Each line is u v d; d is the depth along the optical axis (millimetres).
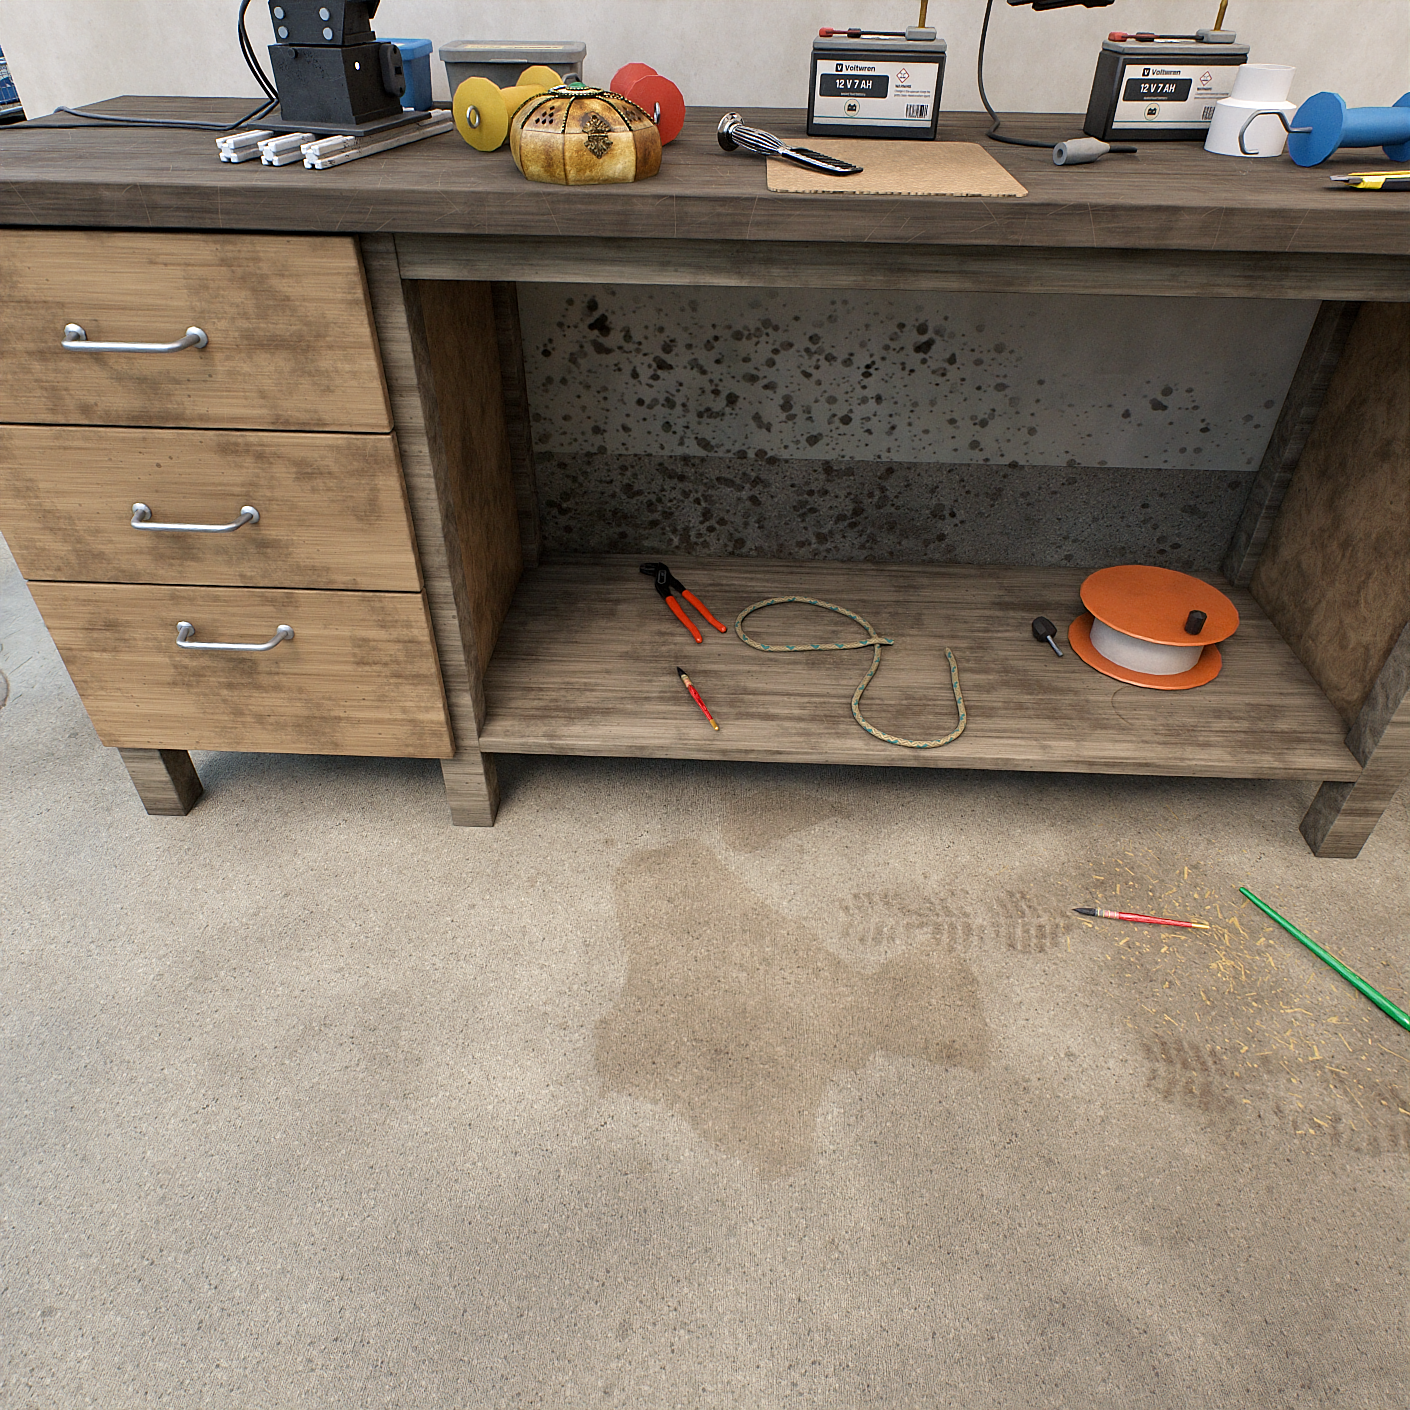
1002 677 1497
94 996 1234
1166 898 1380
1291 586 1571
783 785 1554
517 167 1001
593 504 1746
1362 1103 1140
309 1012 1219
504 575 1593
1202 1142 1101
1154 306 1507
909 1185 1060
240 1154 1078
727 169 1006
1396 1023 1225
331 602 1212
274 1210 1031
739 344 1566
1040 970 1282
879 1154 1086
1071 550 1765
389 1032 1199
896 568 1750
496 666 1504
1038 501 1710
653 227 931
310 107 1034
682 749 1367
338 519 1142
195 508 1140
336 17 982
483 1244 1007
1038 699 1455
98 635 1256
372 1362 923
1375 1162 1086
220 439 1087
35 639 1845
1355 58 1307
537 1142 1092
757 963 1285
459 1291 972
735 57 1333
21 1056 1168
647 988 1252
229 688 1301
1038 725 1407
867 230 926
